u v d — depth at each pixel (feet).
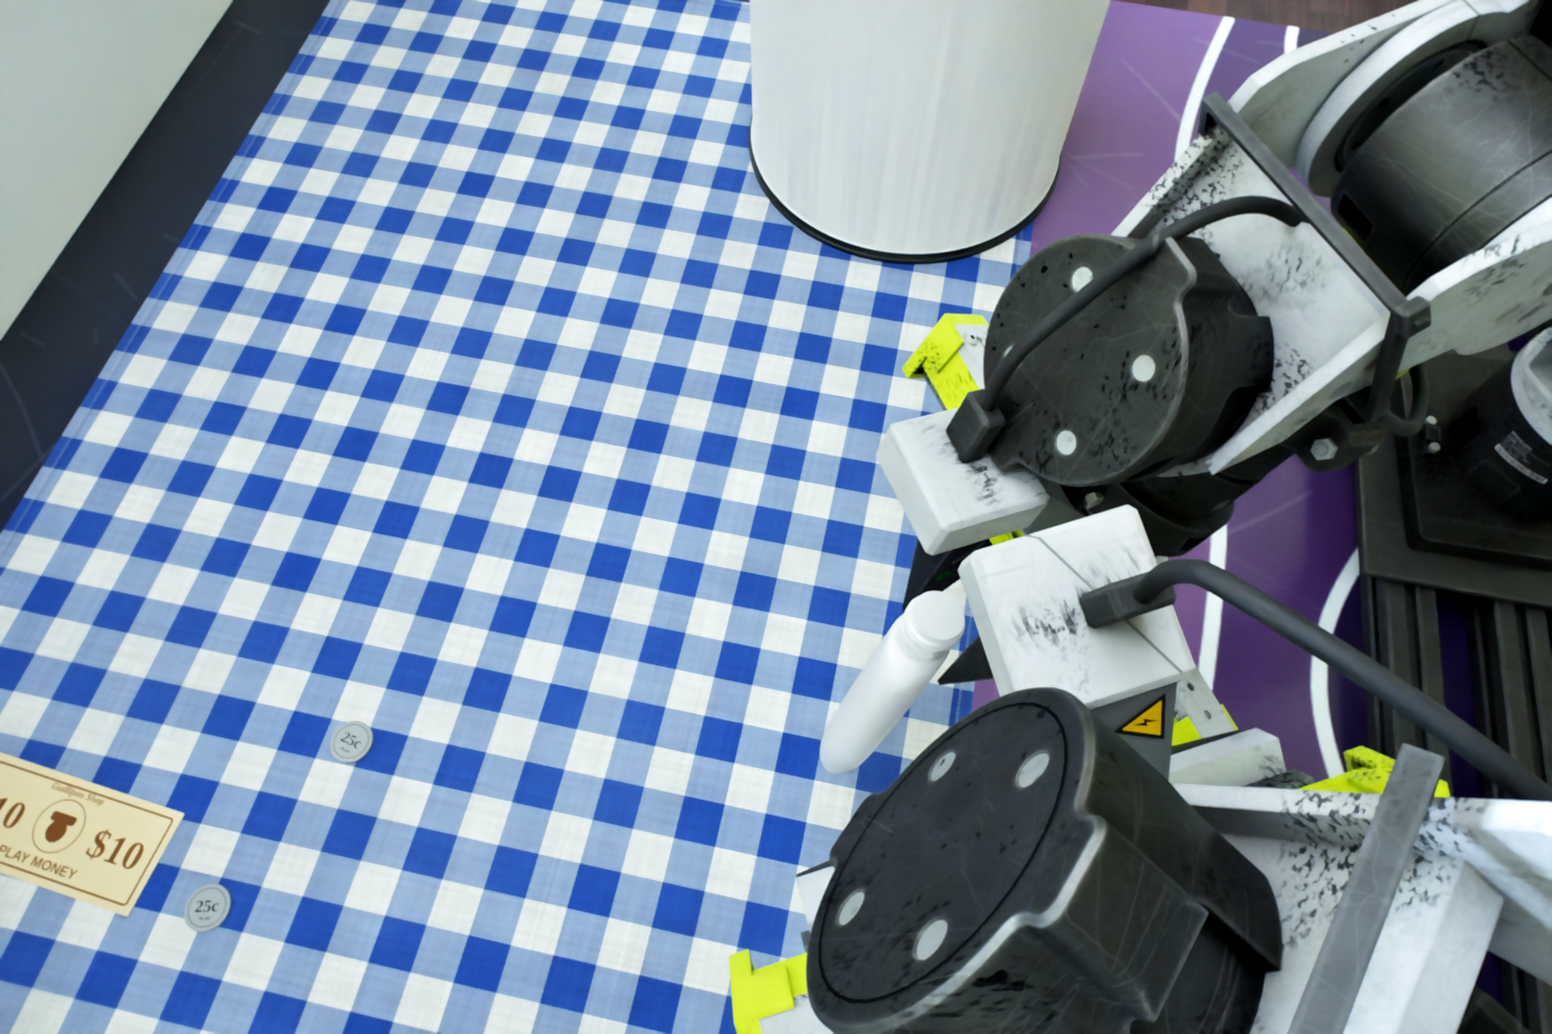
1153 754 0.677
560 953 1.739
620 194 2.518
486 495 2.135
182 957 1.730
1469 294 0.716
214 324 2.327
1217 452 0.834
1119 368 0.784
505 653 1.980
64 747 1.889
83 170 2.439
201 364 2.277
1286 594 2.055
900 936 0.468
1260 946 0.446
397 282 2.387
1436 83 0.764
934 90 1.988
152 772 1.870
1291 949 0.451
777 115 2.266
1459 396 2.073
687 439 2.202
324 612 2.014
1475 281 0.698
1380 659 1.925
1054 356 0.833
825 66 2.028
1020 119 2.108
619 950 1.742
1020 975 0.407
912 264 2.427
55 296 2.363
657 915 1.767
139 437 2.190
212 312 2.342
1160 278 0.748
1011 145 2.167
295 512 2.113
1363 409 0.821
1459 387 2.083
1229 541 2.108
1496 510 1.955
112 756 1.882
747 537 2.097
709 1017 1.696
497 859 1.807
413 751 1.892
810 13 1.953
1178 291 0.737
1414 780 0.393
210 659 1.968
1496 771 0.438
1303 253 0.786
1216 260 0.756
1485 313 0.768
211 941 1.742
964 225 2.346
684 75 2.710
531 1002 1.704
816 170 2.283
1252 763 0.913
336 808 1.844
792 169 2.347
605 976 1.723
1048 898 0.396
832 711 1.934
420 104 2.651
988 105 2.036
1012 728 0.527
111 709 1.922
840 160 2.213
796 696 1.946
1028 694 0.540
